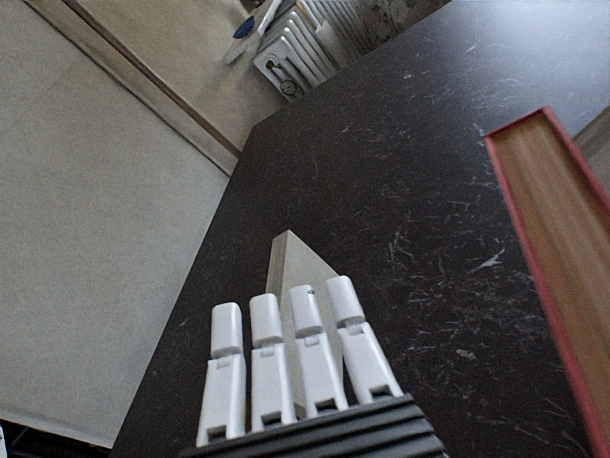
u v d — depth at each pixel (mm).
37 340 702
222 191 1143
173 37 1159
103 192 869
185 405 539
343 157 645
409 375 349
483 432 286
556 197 130
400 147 556
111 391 772
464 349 330
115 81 971
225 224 801
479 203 408
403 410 111
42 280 734
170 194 1002
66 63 884
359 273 465
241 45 1239
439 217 433
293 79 1450
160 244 942
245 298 595
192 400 535
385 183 531
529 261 121
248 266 644
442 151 493
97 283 807
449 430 302
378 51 797
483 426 288
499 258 357
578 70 423
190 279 760
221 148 1187
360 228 511
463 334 338
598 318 103
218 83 1256
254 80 1407
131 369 813
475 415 296
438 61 622
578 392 94
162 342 687
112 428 756
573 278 112
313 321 180
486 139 163
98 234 836
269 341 178
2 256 696
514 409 281
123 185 910
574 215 122
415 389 338
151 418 575
